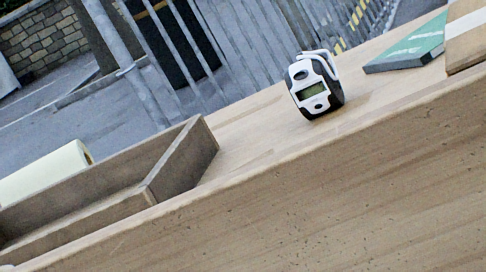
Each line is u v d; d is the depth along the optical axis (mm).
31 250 962
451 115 479
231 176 524
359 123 494
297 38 6483
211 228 529
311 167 504
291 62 3348
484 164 484
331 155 500
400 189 498
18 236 1205
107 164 1149
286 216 517
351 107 996
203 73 7618
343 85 1102
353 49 1253
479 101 473
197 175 1038
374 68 1076
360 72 1118
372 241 511
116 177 1153
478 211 493
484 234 496
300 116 1071
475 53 546
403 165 493
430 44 1028
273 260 528
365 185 501
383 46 1181
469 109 476
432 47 1013
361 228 510
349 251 516
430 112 481
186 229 533
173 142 1042
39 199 1182
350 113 979
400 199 500
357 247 514
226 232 528
